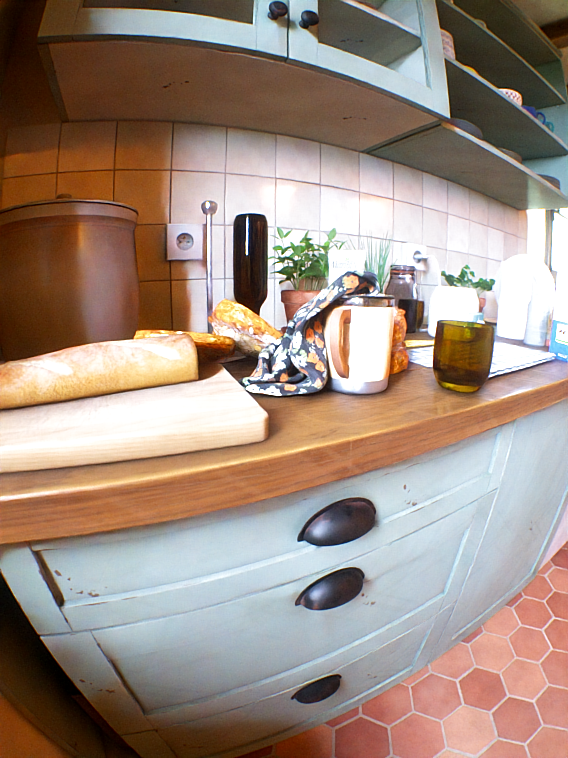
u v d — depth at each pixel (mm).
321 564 379
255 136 745
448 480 461
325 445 281
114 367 314
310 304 523
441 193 1032
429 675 742
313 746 566
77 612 261
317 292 728
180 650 337
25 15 402
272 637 396
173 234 709
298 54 436
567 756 370
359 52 641
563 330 614
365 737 581
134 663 314
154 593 293
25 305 399
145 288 741
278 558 353
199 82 497
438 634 643
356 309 370
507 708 576
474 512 516
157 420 266
